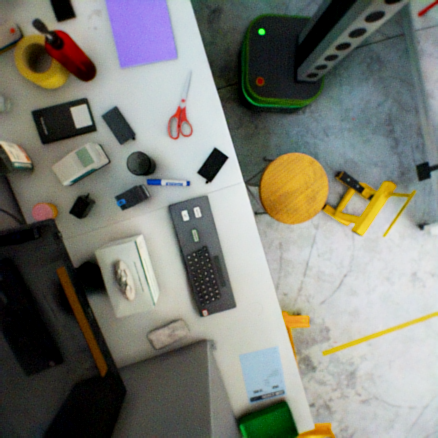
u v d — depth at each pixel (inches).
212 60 60.93
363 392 77.40
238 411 34.28
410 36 58.75
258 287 32.02
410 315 74.99
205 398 23.49
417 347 76.73
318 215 68.43
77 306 22.75
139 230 29.86
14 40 25.43
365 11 31.07
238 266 31.43
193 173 29.46
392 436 80.73
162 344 31.26
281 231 68.21
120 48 26.64
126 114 27.98
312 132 65.24
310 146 65.70
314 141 65.60
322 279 71.10
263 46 51.87
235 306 31.54
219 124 28.93
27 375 15.69
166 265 30.69
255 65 52.27
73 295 22.69
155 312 31.40
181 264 30.82
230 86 62.09
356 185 65.84
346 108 65.08
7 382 14.26
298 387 34.51
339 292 72.08
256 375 33.70
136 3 26.17
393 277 72.81
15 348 15.48
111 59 27.08
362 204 69.00
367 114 65.72
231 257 31.20
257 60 52.16
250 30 51.25
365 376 76.66
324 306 72.31
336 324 73.42
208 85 28.25
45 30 19.03
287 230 68.31
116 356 31.79
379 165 67.87
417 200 70.13
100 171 28.59
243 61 54.46
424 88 60.64
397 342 75.91
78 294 23.59
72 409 18.40
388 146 67.35
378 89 65.05
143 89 27.76
